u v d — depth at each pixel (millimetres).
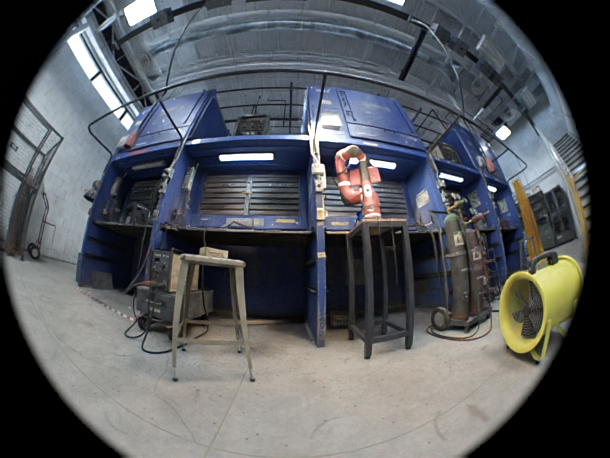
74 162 1735
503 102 1840
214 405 331
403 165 1872
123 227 1417
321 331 1038
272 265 2168
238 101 4634
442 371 384
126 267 1871
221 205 1935
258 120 1792
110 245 1557
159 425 136
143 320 802
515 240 1541
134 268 1991
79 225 2081
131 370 327
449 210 1042
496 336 377
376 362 674
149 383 311
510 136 2817
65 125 1139
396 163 1853
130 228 1440
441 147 1861
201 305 1191
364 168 1345
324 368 693
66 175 1553
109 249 1553
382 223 1011
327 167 2009
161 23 941
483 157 1851
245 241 1752
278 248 2247
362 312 1980
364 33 1972
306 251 1995
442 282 1354
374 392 415
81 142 1809
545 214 1508
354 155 1365
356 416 296
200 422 223
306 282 1882
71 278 967
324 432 240
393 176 2131
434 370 420
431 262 1583
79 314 455
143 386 275
